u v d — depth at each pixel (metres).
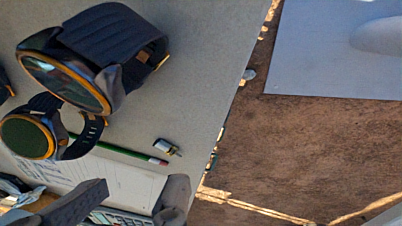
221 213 2.021
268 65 0.778
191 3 0.095
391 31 0.453
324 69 0.732
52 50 0.063
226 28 0.099
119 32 0.066
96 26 0.063
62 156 0.134
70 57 0.064
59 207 0.075
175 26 0.104
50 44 0.063
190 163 0.201
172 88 0.135
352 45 0.643
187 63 0.119
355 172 1.126
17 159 0.298
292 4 0.610
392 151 0.959
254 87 0.866
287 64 0.749
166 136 0.176
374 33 0.513
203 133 0.162
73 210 0.079
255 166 1.295
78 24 0.062
